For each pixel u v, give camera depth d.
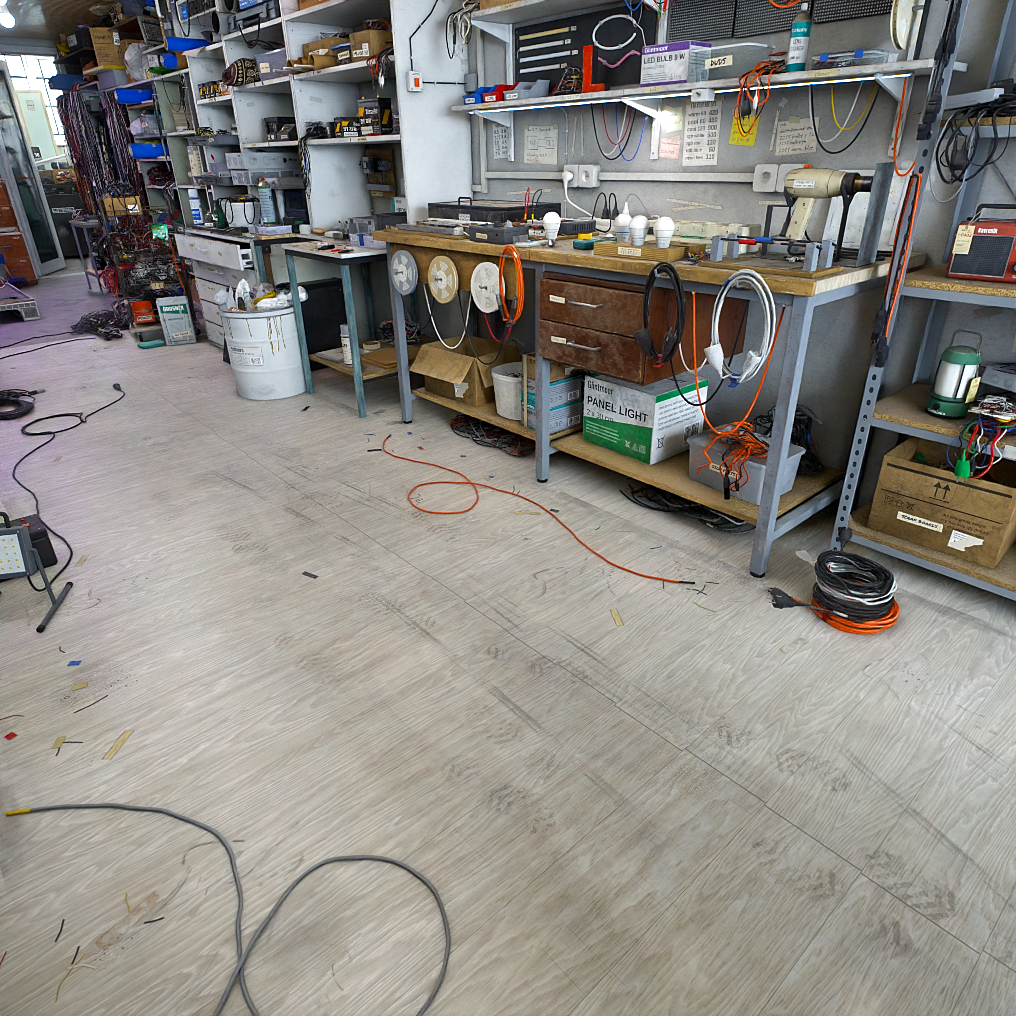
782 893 1.212
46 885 1.250
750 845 1.297
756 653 1.790
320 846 1.311
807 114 2.194
